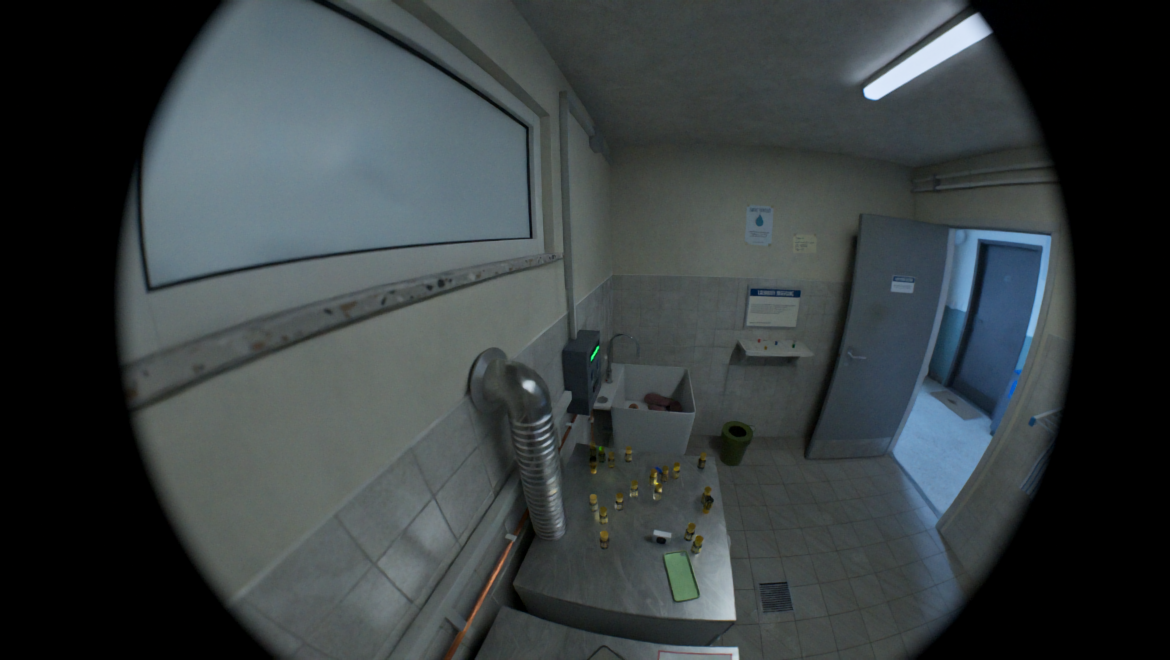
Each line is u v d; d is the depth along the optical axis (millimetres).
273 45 138
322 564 172
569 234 1024
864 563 858
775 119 1202
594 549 617
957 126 613
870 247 1345
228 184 147
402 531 308
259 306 188
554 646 359
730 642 715
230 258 163
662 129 1532
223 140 128
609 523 701
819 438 1729
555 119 888
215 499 92
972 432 1326
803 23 485
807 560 1025
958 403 1775
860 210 1560
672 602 453
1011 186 543
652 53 778
